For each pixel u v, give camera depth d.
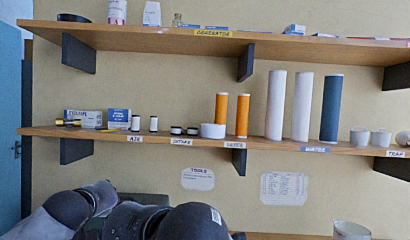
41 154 1.017
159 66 0.990
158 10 0.823
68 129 0.801
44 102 1.001
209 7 0.973
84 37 0.808
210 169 1.018
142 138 0.749
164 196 0.902
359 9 0.972
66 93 0.998
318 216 1.031
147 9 0.818
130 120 0.964
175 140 0.748
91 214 0.419
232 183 1.022
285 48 0.803
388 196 1.025
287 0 0.970
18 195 2.068
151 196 0.887
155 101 1.000
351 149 0.749
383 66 0.972
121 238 0.306
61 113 1.004
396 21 0.975
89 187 0.489
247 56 0.779
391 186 1.022
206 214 0.217
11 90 1.925
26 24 0.726
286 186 1.021
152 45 0.865
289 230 1.036
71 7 0.974
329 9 0.972
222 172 1.019
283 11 0.973
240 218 1.033
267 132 0.860
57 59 0.989
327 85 0.851
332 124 0.844
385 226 1.034
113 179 1.023
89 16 0.977
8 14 2.154
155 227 0.294
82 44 0.864
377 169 0.987
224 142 0.748
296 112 0.854
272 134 0.848
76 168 1.020
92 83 0.995
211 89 0.996
